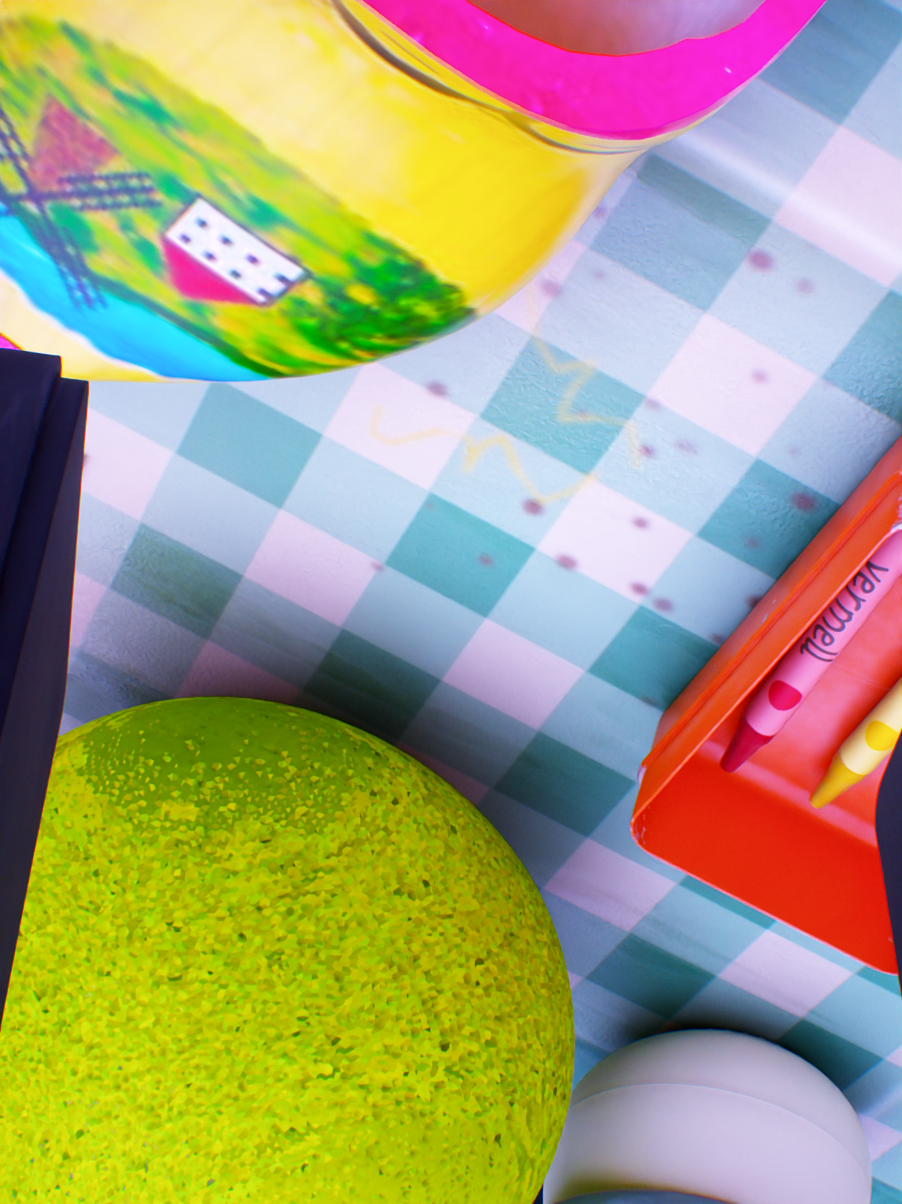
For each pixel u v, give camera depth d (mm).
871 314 387
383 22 269
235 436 449
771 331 395
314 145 310
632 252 392
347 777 445
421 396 428
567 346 410
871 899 469
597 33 339
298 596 477
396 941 427
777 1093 511
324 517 458
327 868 428
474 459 436
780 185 373
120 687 514
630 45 335
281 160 314
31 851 145
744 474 420
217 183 322
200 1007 412
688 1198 487
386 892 430
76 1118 413
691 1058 518
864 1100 550
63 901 426
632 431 420
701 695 436
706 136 371
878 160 365
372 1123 417
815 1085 519
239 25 297
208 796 434
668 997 541
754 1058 518
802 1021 533
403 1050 421
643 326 402
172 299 345
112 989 415
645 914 520
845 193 371
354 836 434
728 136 370
